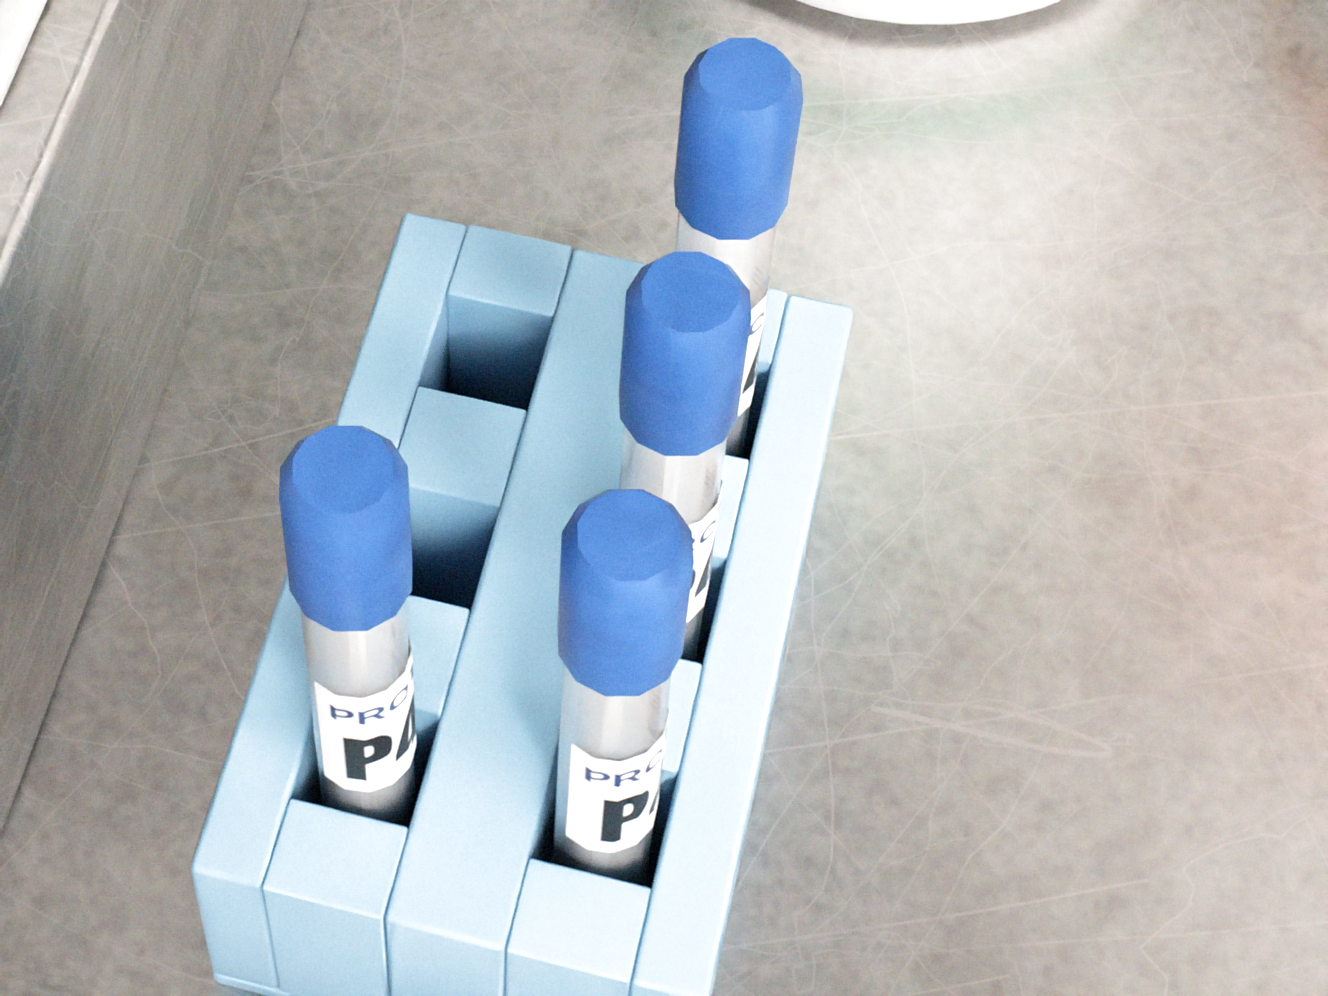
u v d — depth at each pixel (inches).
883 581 18.24
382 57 20.77
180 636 18.10
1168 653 17.91
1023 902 16.98
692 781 15.60
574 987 15.23
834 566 18.30
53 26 16.00
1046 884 17.05
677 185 15.08
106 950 16.92
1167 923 16.89
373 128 20.40
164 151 17.79
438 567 17.44
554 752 15.73
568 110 20.46
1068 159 20.13
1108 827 17.25
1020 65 20.62
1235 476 18.63
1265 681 17.78
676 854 15.36
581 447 16.83
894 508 18.54
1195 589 18.16
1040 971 16.74
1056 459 18.73
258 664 16.06
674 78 20.61
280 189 20.11
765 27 20.87
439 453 16.82
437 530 17.06
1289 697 17.72
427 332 17.31
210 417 19.03
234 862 15.38
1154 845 17.18
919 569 18.28
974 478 18.66
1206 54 20.65
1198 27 20.80
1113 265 19.60
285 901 15.35
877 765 17.51
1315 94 20.42
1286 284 19.49
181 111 18.01
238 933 15.97
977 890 17.03
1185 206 19.88
